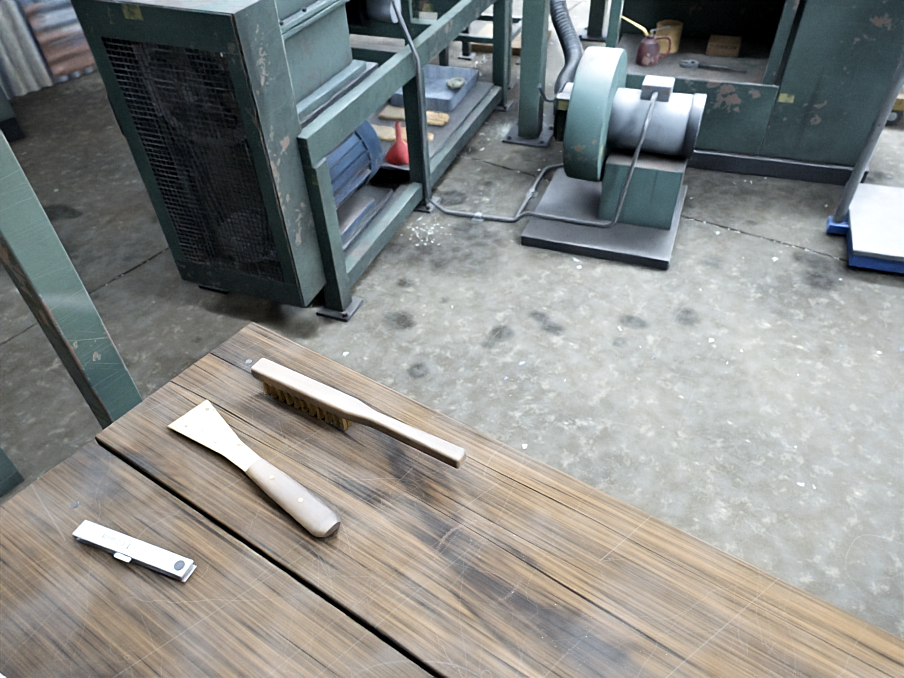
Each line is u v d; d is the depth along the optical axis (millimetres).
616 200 2276
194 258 2039
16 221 564
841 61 2306
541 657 429
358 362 1891
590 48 2127
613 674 420
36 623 458
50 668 436
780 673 419
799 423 1676
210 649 440
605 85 2027
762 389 1766
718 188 2562
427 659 430
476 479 534
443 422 580
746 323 1967
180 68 1623
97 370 678
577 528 498
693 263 2201
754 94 2463
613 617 447
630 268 2191
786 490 1529
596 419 1704
